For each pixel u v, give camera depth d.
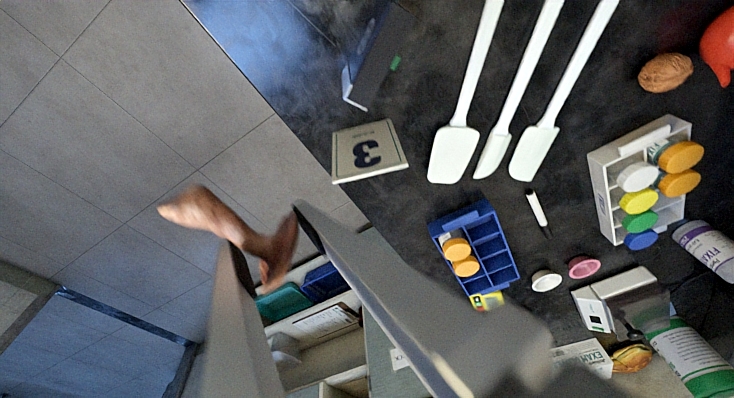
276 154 1.356
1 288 1.613
